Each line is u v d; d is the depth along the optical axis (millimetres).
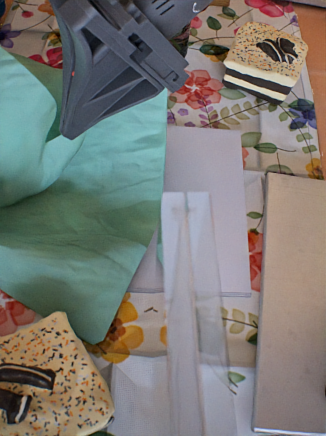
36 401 281
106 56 317
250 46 513
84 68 301
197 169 451
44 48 544
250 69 493
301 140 491
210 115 502
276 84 497
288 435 314
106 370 337
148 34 282
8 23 568
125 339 353
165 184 437
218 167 455
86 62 293
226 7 625
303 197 433
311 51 587
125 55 300
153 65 311
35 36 556
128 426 314
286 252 397
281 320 360
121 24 258
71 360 300
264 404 320
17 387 284
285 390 327
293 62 503
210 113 503
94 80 328
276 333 353
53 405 279
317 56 582
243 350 355
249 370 346
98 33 274
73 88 324
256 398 323
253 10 626
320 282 382
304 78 551
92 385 292
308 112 517
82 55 292
